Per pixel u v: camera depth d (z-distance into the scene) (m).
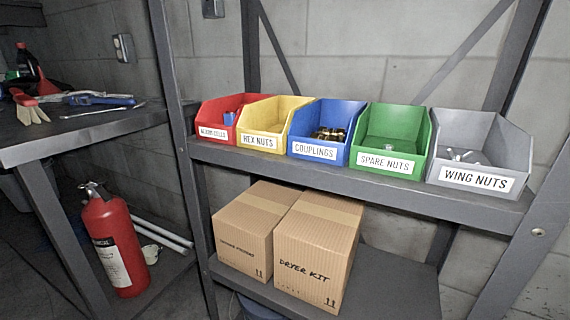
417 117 0.472
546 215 0.259
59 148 0.506
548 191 0.250
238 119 0.478
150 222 1.271
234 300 1.121
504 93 0.464
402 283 0.626
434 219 0.633
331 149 0.384
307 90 0.658
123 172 1.344
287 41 0.631
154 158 1.140
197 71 0.811
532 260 0.282
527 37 0.419
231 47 0.715
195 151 0.499
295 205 0.623
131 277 0.837
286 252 0.542
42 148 0.479
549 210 0.256
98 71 1.082
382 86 0.568
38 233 1.190
